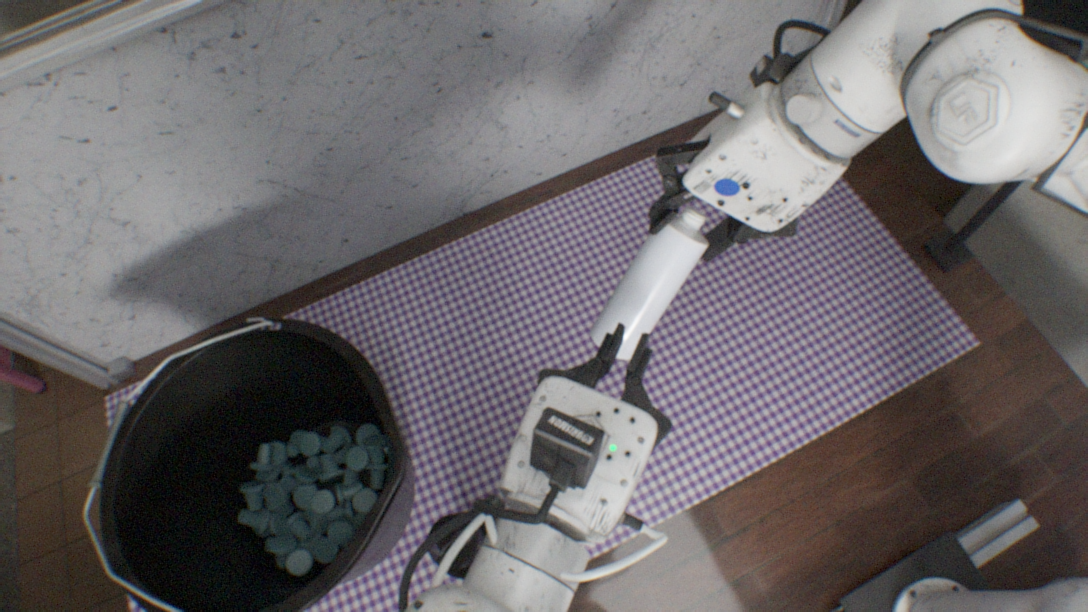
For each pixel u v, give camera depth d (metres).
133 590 0.552
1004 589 0.738
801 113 0.380
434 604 0.304
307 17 0.639
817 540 0.783
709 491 0.822
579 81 0.912
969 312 0.915
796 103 0.380
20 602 1.513
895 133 2.045
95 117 0.615
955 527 0.777
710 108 1.122
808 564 0.771
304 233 0.913
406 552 0.809
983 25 0.292
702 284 0.966
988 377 0.866
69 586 1.529
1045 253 1.195
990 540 0.736
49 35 0.511
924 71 0.315
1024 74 0.274
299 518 0.785
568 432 0.375
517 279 0.991
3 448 1.719
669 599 0.764
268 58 0.657
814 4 1.001
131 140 0.657
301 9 0.628
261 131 0.730
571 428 0.378
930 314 0.917
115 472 0.612
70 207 0.687
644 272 0.557
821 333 0.915
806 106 0.376
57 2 1.336
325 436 0.873
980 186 1.284
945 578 0.710
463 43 0.761
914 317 0.917
